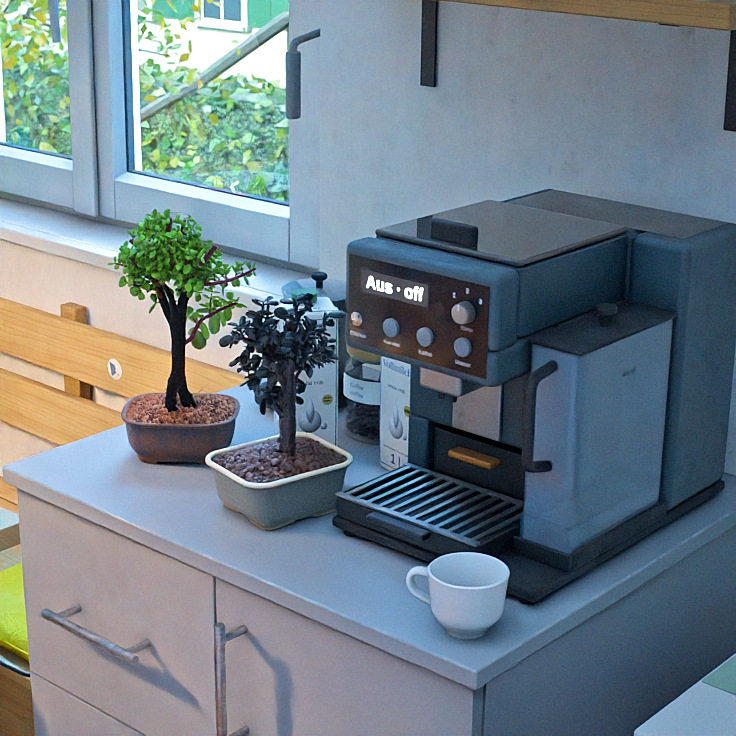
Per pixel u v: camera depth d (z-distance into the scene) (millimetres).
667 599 1761
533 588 1584
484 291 1543
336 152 2243
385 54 2139
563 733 1646
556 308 1628
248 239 2559
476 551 1619
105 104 2720
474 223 1811
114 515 1792
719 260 1714
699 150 1851
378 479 1774
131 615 1836
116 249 2645
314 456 1791
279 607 1652
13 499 2908
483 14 2013
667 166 1885
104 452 1972
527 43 1978
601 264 1676
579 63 1934
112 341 2614
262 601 1668
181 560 1726
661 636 1772
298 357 1740
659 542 1736
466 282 1555
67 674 1962
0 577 2520
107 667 1897
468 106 2065
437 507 1702
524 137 2017
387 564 1679
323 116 2243
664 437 1733
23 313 2768
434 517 1677
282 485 1737
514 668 1536
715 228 1730
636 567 1676
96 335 2640
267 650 1683
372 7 2134
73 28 2707
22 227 2788
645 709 1785
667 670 1805
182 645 1783
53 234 2743
